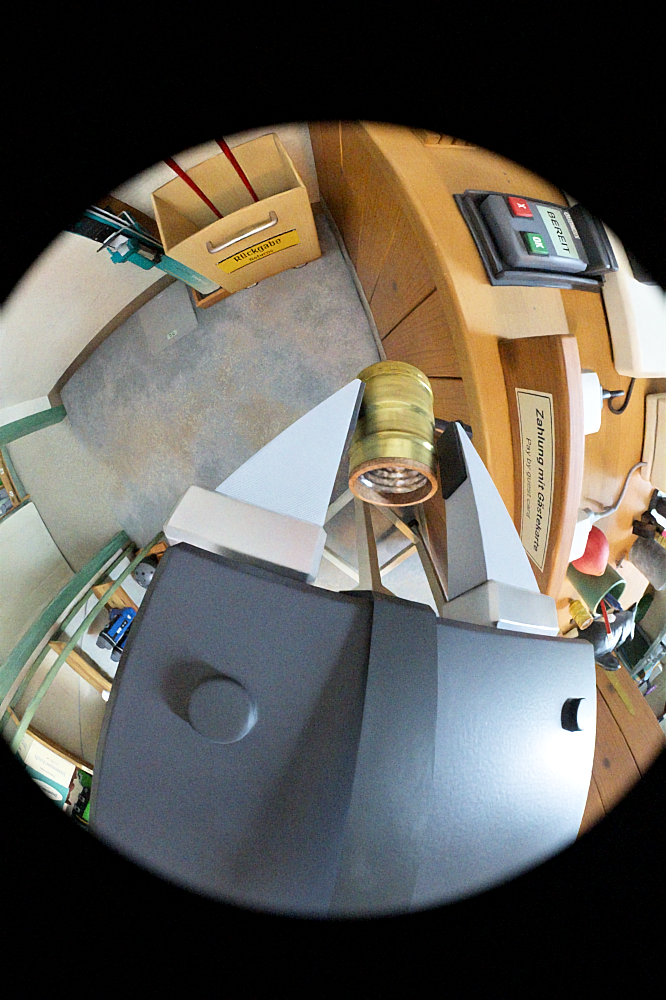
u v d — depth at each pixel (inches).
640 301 3.86
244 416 45.44
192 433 46.88
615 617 15.72
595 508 11.64
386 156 3.92
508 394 9.10
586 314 6.56
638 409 8.22
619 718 12.93
